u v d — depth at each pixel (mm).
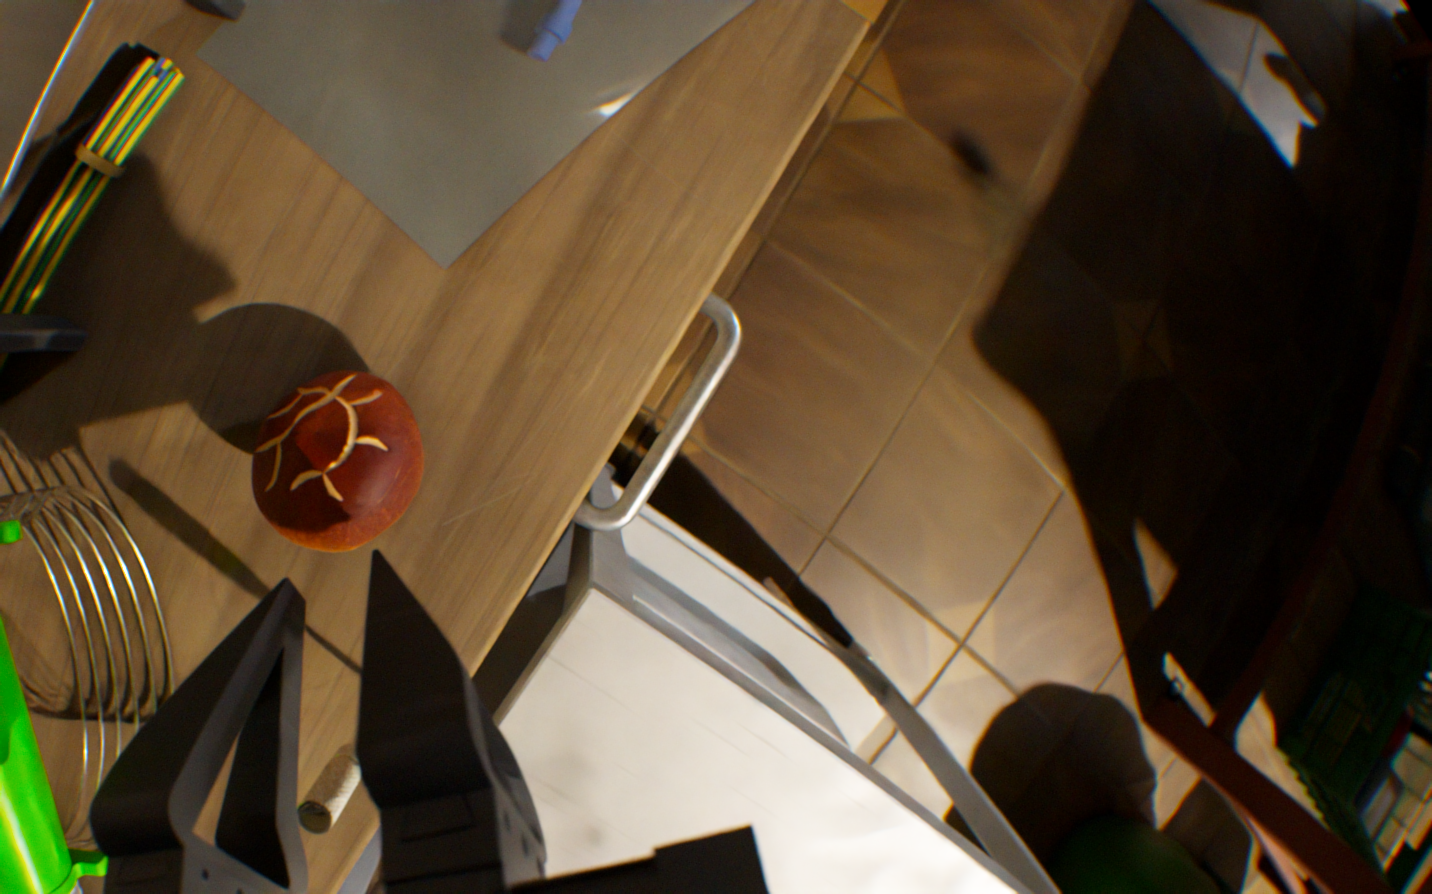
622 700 343
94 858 220
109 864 130
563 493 218
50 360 230
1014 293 769
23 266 203
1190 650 864
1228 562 798
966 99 681
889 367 852
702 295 191
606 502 605
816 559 964
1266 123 493
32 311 218
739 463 940
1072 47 590
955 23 636
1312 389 641
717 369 268
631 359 201
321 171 195
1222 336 681
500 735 157
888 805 336
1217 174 580
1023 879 460
